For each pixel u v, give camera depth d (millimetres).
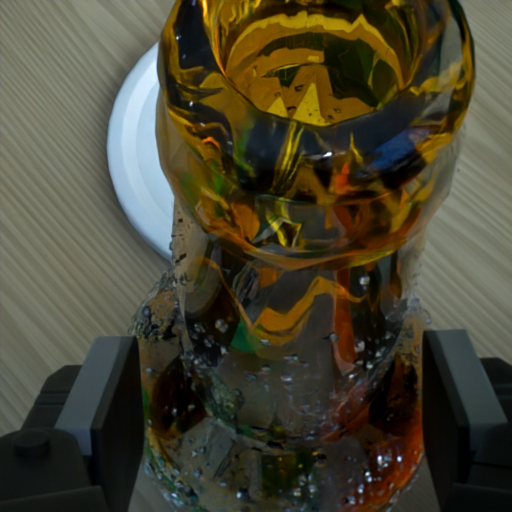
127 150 325
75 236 322
